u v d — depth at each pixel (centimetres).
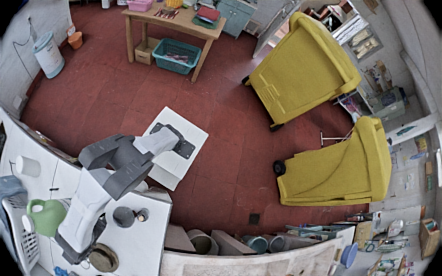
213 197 147.4
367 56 203.1
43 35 49.0
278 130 208.5
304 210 187.8
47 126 89.3
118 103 135.4
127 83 144.8
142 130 139.2
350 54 222.3
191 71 181.9
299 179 150.1
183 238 88.2
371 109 278.9
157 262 39.6
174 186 135.2
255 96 210.5
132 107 140.8
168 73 168.5
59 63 97.1
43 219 12.4
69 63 114.2
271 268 72.1
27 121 70.7
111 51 144.9
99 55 136.4
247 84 202.9
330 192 112.3
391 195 220.6
